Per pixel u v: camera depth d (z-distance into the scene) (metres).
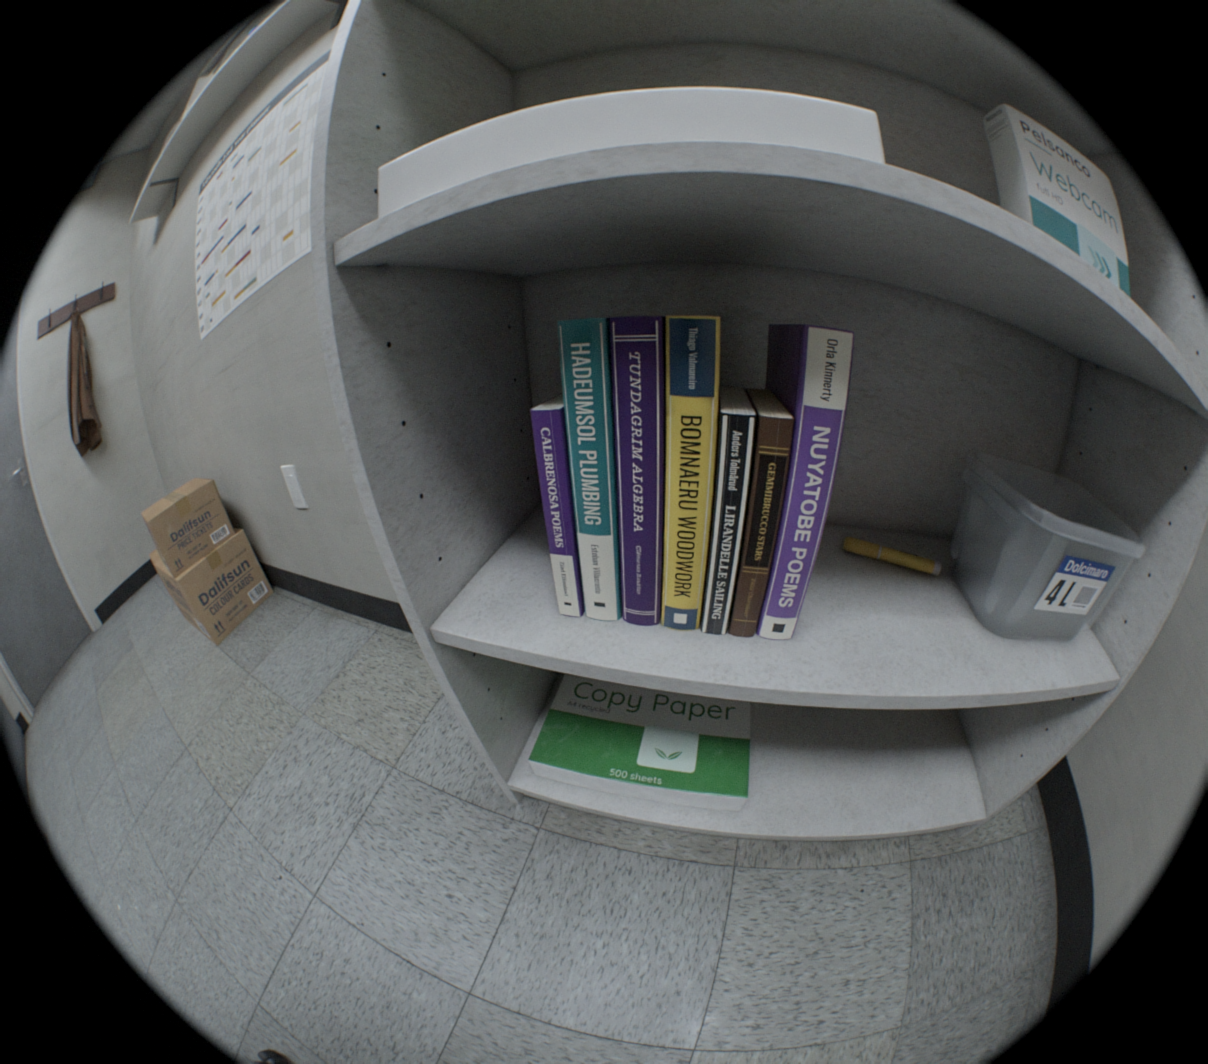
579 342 0.215
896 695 0.232
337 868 0.382
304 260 0.439
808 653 0.281
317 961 0.220
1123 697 0.197
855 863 0.387
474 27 0.118
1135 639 0.132
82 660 0.508
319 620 0.924
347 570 0.846
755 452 0.228
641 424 0.234
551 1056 0.175
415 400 0.279
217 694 0.638
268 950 0.191
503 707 0.477
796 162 0.099
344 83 0.083
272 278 0.465
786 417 0.212
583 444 0.250
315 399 0.595
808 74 0.165
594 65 0.214
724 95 0.099
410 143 0.173
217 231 0.398
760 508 0.243
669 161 0.113
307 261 0.439
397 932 0.315
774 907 0.360
